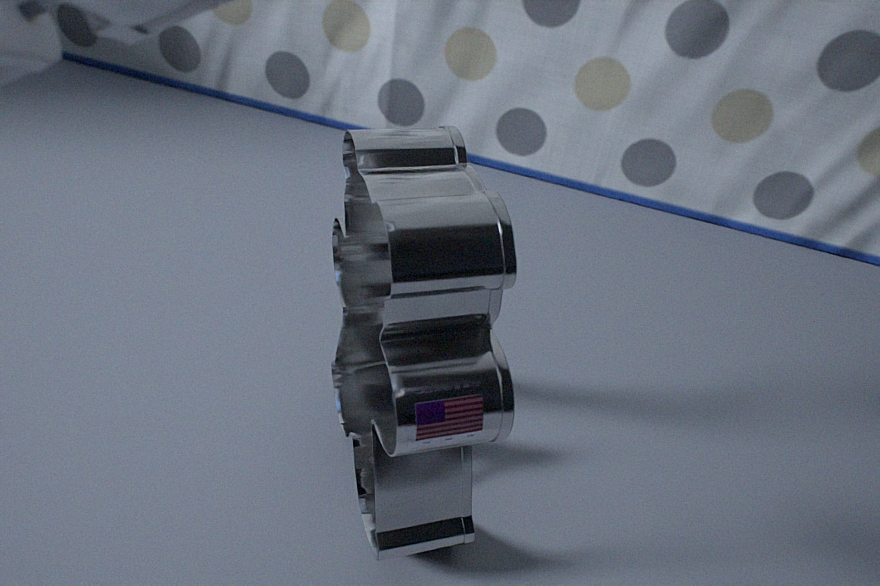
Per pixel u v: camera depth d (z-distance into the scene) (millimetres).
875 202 279
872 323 259
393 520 151
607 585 163
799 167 280
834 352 243
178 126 313
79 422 181
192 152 297
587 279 259
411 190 126
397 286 114
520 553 167
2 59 63
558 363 221
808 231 294
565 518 176
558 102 293
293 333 217
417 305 122
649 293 257
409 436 121
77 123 304
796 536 180
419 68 302
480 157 319
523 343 226
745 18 254
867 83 255
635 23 266
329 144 317
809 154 276
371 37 300
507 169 318
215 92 340
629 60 275
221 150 301
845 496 193
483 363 126
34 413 181
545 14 274
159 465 174
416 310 123
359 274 174
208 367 201
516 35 282
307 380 202
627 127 291
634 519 178
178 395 192
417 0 285
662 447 199
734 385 223
